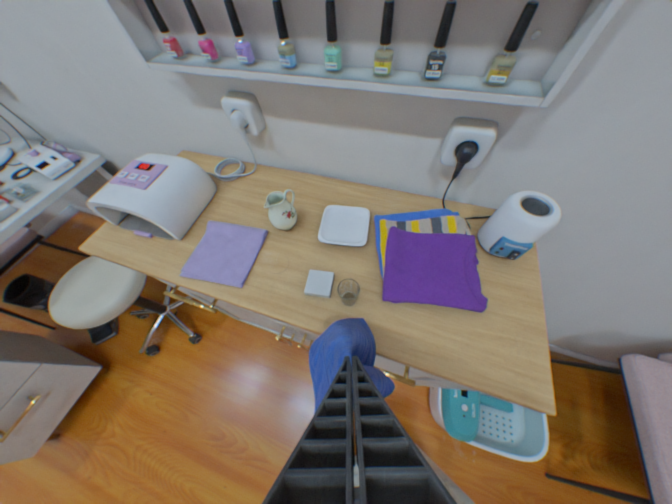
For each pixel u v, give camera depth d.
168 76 0.514
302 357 1.169
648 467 0.599
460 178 0.493
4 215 0.726
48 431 0.971
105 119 0.722
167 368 1.180
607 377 1.049
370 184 0.592
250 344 1.217
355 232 0.490
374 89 0.351
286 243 0.496
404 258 0.424
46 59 0.589
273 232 0.513
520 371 0.348
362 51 0.356
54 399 0.962
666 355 0.716
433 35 0.315
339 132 0.494
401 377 0.451
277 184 0.594
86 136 0.846
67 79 0.626
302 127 0.513
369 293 0.426
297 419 1.036
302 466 0.110
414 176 0.527
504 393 0.335
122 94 0.607
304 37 0.365
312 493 0.096
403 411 1.029
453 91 0.320
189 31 0.413
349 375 0.161
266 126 0.543
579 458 0.916
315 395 0.299
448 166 0.478
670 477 0.566
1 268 1.092
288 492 0.096
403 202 0.536
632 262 0.533
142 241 0.522
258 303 0.428
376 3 0.306
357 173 0.575
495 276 0.429
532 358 0.356
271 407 1.066
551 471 0.901
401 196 0.547
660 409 0.628
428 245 0.439
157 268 0.482
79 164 0.860
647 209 0.422
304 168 0.620
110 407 1.104
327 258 0.470
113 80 0.576
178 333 1.270
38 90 0.708
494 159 0.436
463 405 0.862
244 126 0.511
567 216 0.487
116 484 0.958
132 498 0.932
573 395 1.022
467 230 0.454
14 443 0.878
